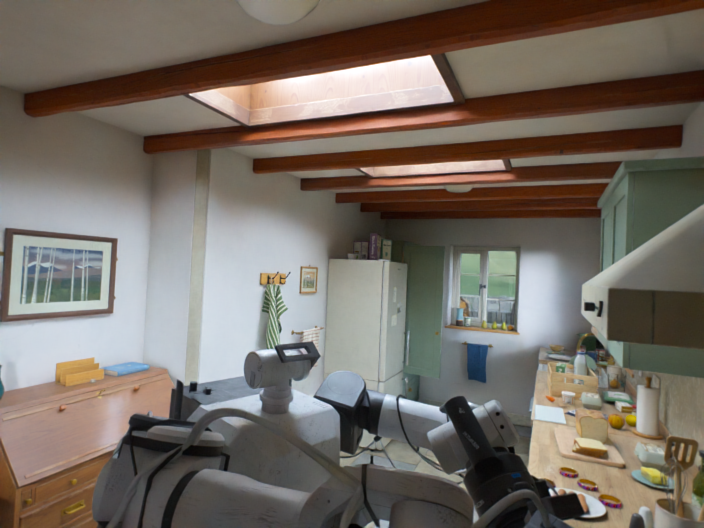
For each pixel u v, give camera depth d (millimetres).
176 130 2645
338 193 4492
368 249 4691
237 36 1531
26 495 1788
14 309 2152
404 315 4627
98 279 2540
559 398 2899
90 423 2122
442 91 1973
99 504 446
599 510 1486
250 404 847
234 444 713
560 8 1198
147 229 2848
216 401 846
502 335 5243
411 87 2036
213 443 448
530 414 5085
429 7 1316
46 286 2282
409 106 2034
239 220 3130
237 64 1646
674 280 689
